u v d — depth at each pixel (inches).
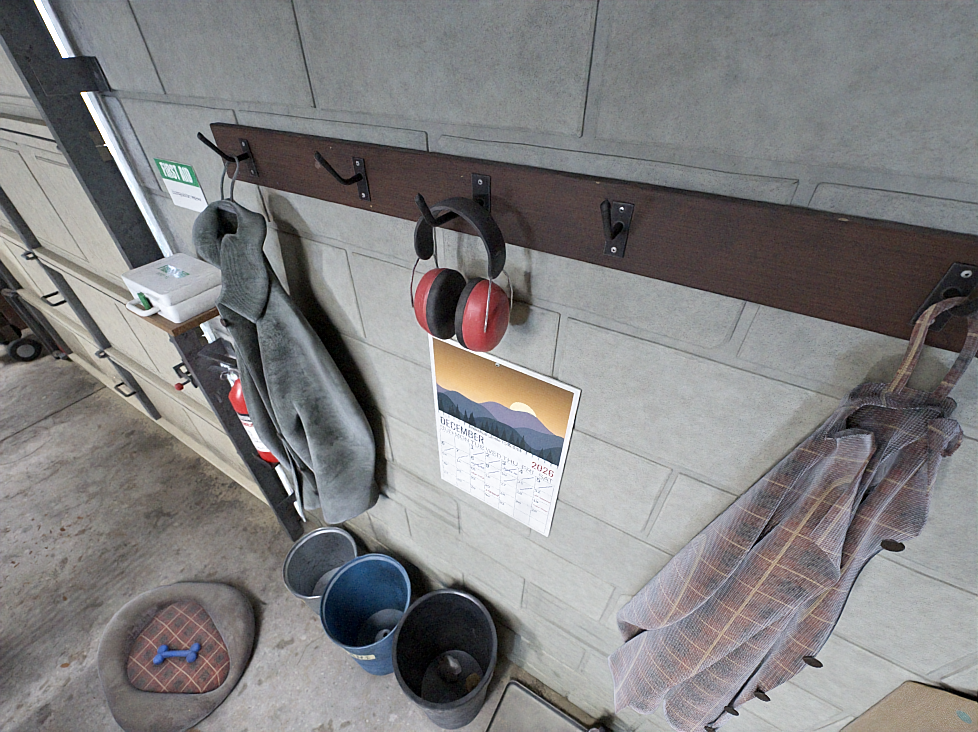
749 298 15.91
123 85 31.68
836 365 16.32
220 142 27.86
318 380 35.26
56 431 94.11
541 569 39.01
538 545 36.98
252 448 59.13
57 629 62.58
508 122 17.90
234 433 55.76
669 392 21.07
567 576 37.12
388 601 63.52
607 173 16.94
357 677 58.19
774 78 12.79
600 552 32.27
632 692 25.98
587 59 15.15
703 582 19.03
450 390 30.51
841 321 14.70
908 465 13.82
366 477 41.97
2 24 28.35
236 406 46.08
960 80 10.88
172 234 41.48
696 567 19.63
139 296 35.16
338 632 54.52
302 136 23.72
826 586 15.49
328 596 52.91
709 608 19.86
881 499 14.54
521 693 56.63
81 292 71.04
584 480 28.46
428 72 18.53
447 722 49.52
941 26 10.56
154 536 74.48
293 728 53.79
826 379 16.80
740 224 14.73
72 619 63.69
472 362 27.48
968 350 11.85
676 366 20.07
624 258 17.65
